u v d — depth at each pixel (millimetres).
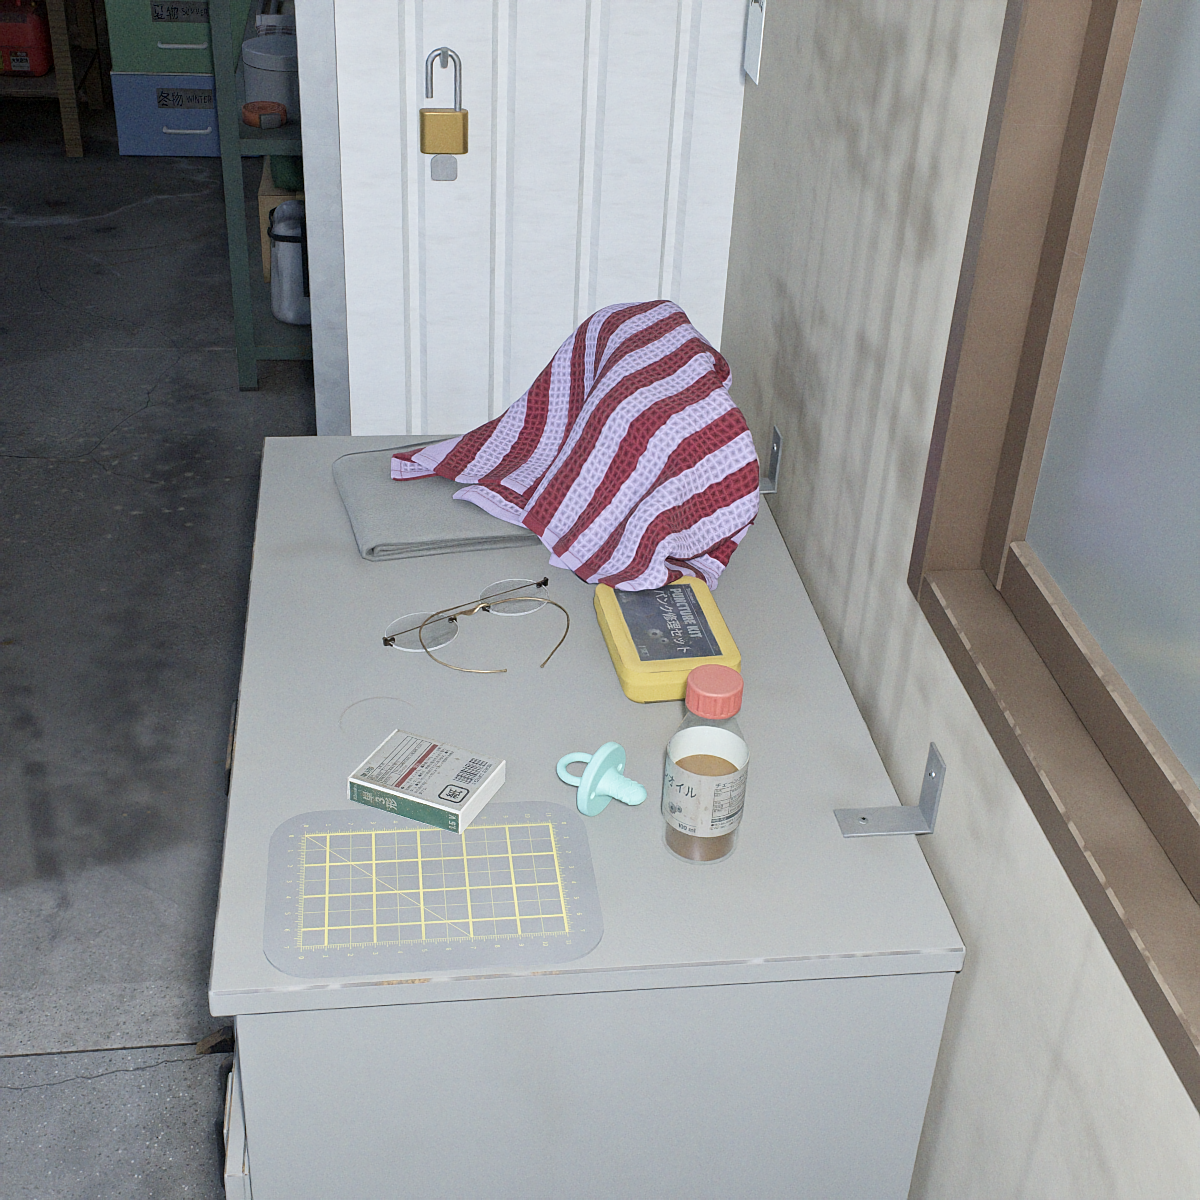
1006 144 828
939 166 926
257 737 1013
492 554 1215
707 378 1194
